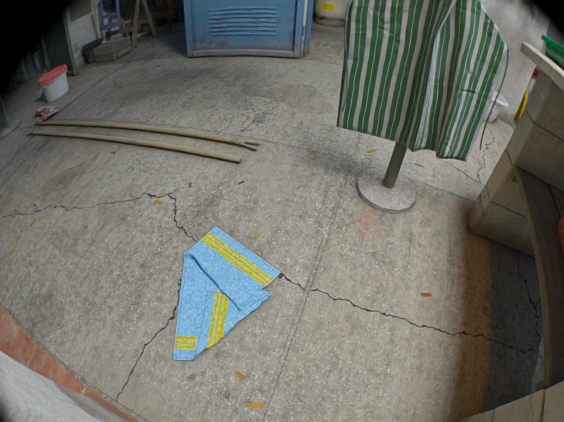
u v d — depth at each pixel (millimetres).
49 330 782
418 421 742
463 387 798
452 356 858
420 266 1041
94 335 805
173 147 1295
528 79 1512
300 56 2080
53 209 1086
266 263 1001
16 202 1105
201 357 816
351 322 911
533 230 671
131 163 1264
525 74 1494
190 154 1304
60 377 702
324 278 991
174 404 729
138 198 1138
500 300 980
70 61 1975
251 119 1487
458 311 948
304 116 1529
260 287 934
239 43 1997
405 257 1058
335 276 997
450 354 861
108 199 1130
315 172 1272
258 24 1847
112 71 2047
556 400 374
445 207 1222
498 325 922
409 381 812
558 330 498
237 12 1755
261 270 985
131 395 722
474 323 924
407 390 797
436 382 810
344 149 1381
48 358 726
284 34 1914
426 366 839
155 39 2599
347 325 905
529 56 573
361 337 886
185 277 950
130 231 1043
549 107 619
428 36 660
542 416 397
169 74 1876
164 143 1306
